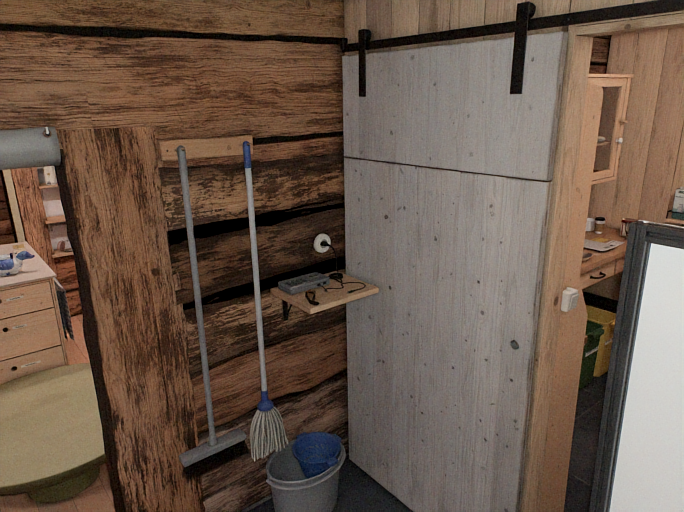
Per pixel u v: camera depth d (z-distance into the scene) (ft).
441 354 6.703
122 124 5.657
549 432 6.751
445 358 6.660
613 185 12.002
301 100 6.983
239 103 6.443
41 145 5.155
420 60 6.025
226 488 7.648
